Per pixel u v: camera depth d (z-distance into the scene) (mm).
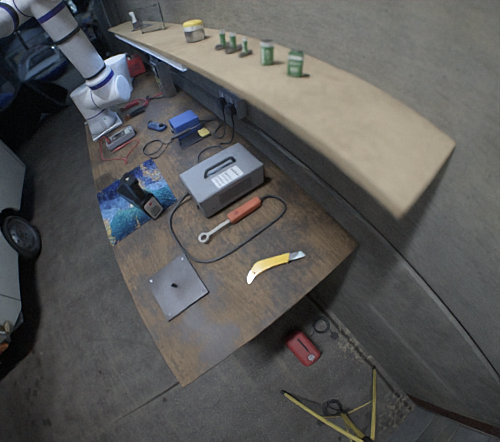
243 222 692
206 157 832
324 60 355
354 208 611
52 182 1965
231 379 1176
